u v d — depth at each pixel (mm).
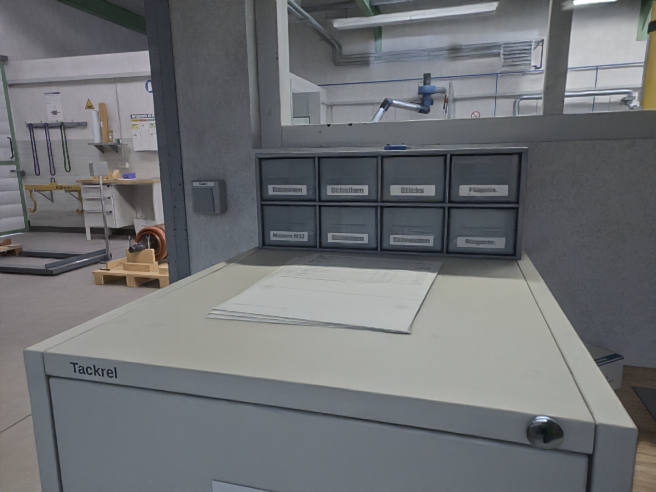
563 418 290
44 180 7660
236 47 946
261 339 420
